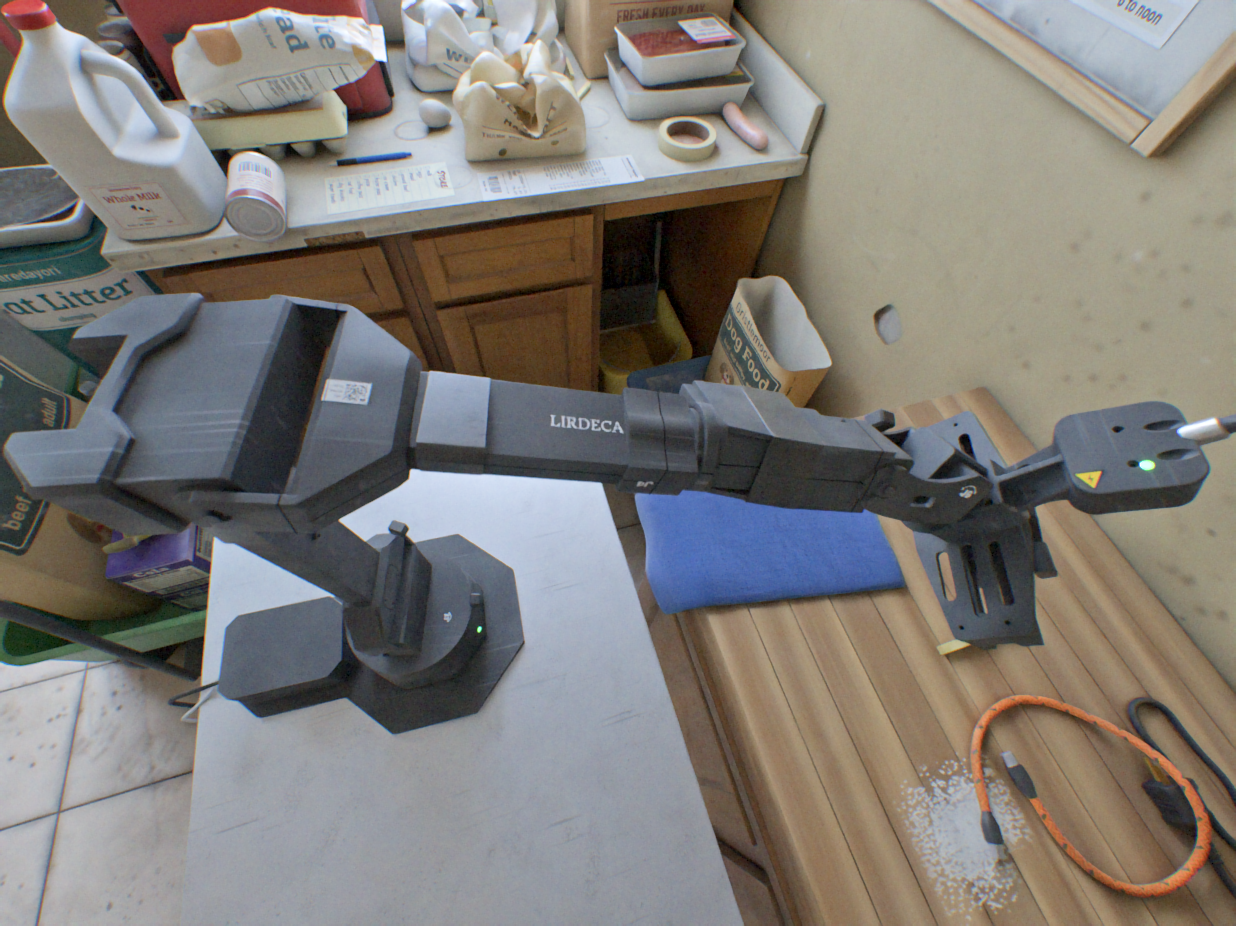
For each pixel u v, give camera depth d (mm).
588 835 492
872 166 819
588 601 604
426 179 864
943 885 433
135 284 1012
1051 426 641
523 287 1059
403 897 463
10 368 899
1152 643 544
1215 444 495
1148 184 500
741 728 514
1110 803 468
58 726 1211
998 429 676
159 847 1107
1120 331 549
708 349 1524
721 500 595
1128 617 556
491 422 227
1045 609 557
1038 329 630
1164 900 434
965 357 736
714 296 1405
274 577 603
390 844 482
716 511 587
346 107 905
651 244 1795
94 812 1132
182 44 740
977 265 687
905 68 723
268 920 452
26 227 856
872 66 776
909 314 815
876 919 420
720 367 1107
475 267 969
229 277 841
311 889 463
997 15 584
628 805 505
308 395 230
